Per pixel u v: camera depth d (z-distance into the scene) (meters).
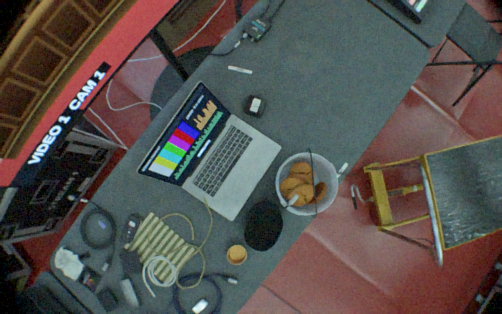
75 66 0.627
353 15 1.034
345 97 1.002
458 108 1.747
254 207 0.892
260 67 1.014
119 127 1.745
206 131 0.916
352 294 1.636
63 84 0.630
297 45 1.022
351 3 1.040
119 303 0.933
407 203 1.688
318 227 1.678
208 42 1.797
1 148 0.558
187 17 1.668
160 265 0.943
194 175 0.966
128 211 0.965
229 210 0.954
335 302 1.632
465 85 1.764
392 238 1.668
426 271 1.645
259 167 0.968
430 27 1.030
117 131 1.742
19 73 0.489
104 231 0.959
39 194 1.190
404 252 1.659
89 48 0.629
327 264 1.656
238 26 1.031
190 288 0.939
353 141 0.986
